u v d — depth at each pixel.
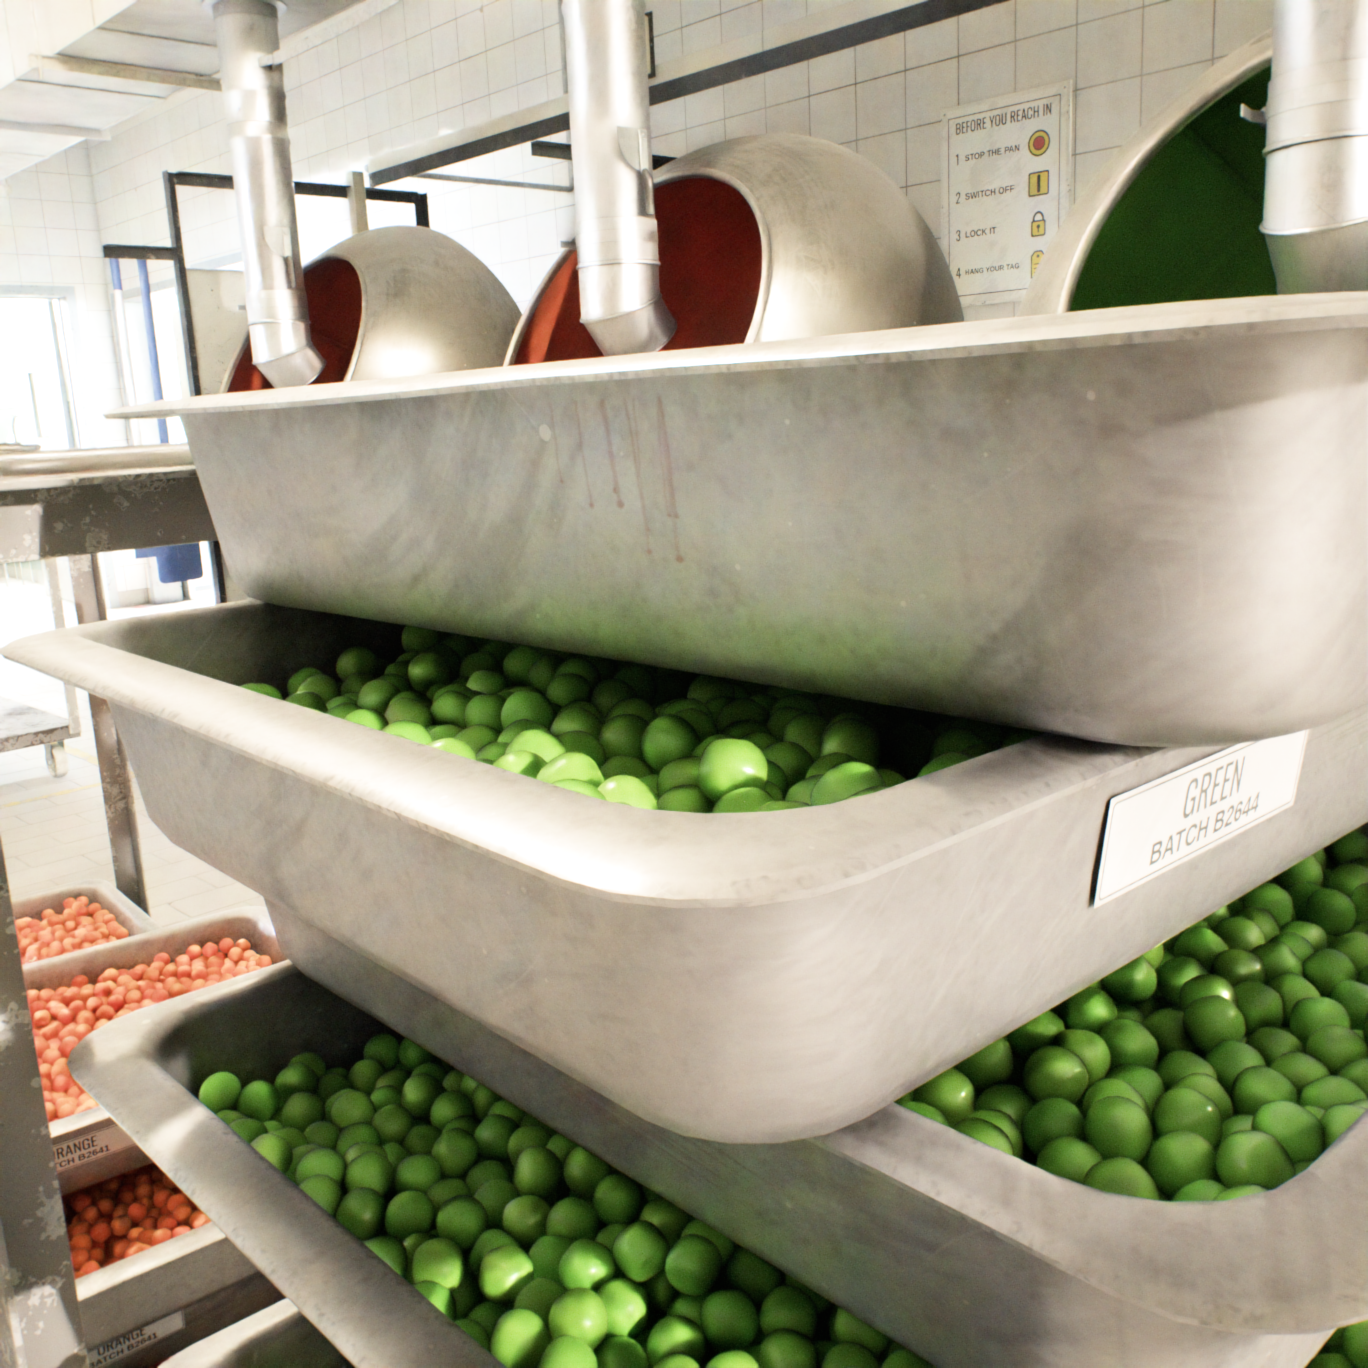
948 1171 0.297
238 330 4.499
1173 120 1.965
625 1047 0.301
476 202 5.820
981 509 0.282
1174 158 2.288
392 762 0.314
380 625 0.649
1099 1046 0.414
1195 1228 0.271
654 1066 0.296
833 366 0.298
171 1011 0.608
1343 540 0.258
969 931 0.312
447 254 3.716
